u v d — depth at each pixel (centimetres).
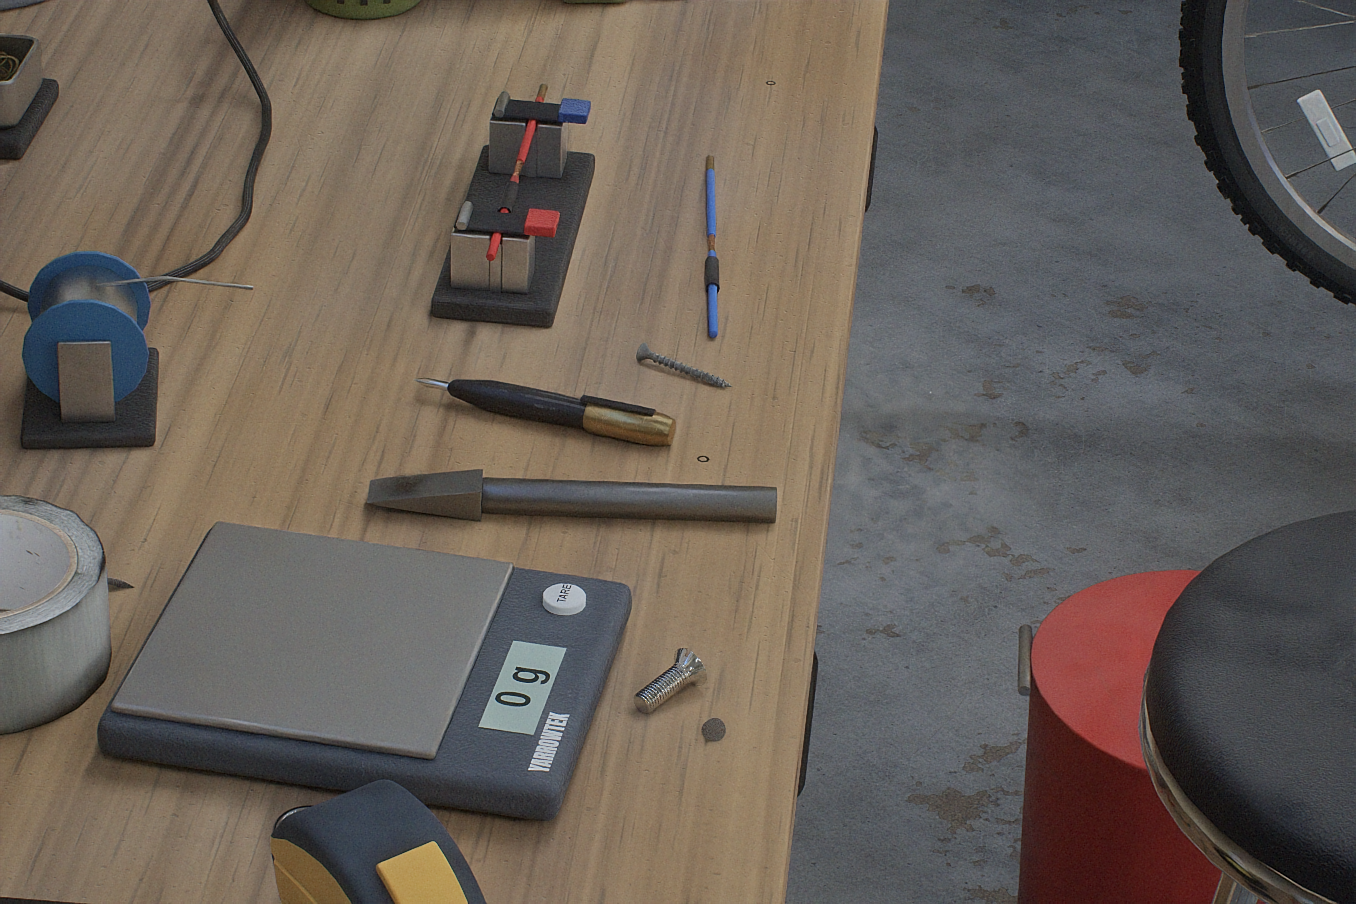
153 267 165.1
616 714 135.2
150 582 141.8
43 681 132.0
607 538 146.2
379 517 146.8
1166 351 347.9
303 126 178.9
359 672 132.3
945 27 414.3
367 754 128.7
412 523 146.5
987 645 301.1
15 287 160.7
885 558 312.5
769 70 187.4
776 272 167.4
